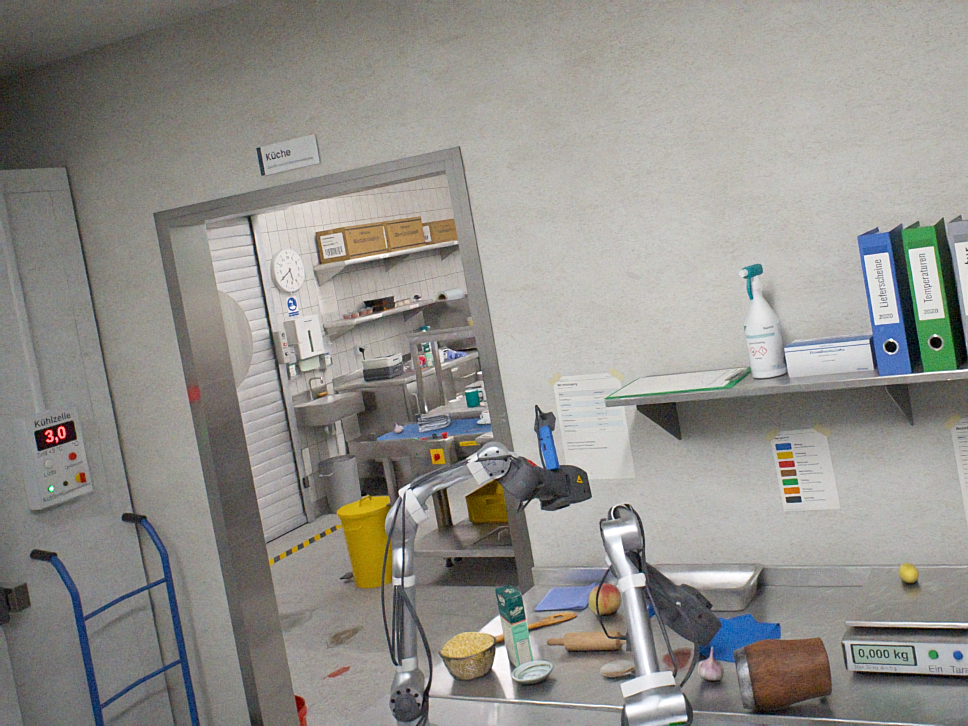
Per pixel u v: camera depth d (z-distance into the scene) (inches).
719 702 84.77
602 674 92.88
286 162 129.34
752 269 98.52
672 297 109.77
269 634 145.38
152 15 129.85
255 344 297.71
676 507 112.35
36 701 131.66
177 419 143.03
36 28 126.51
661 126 108.12
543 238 115.54
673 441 111.61
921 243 87.84
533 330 117.42
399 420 317.74
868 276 90.04
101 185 144.15
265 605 145.44
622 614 106.49
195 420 141.25
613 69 109.69
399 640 84.17
